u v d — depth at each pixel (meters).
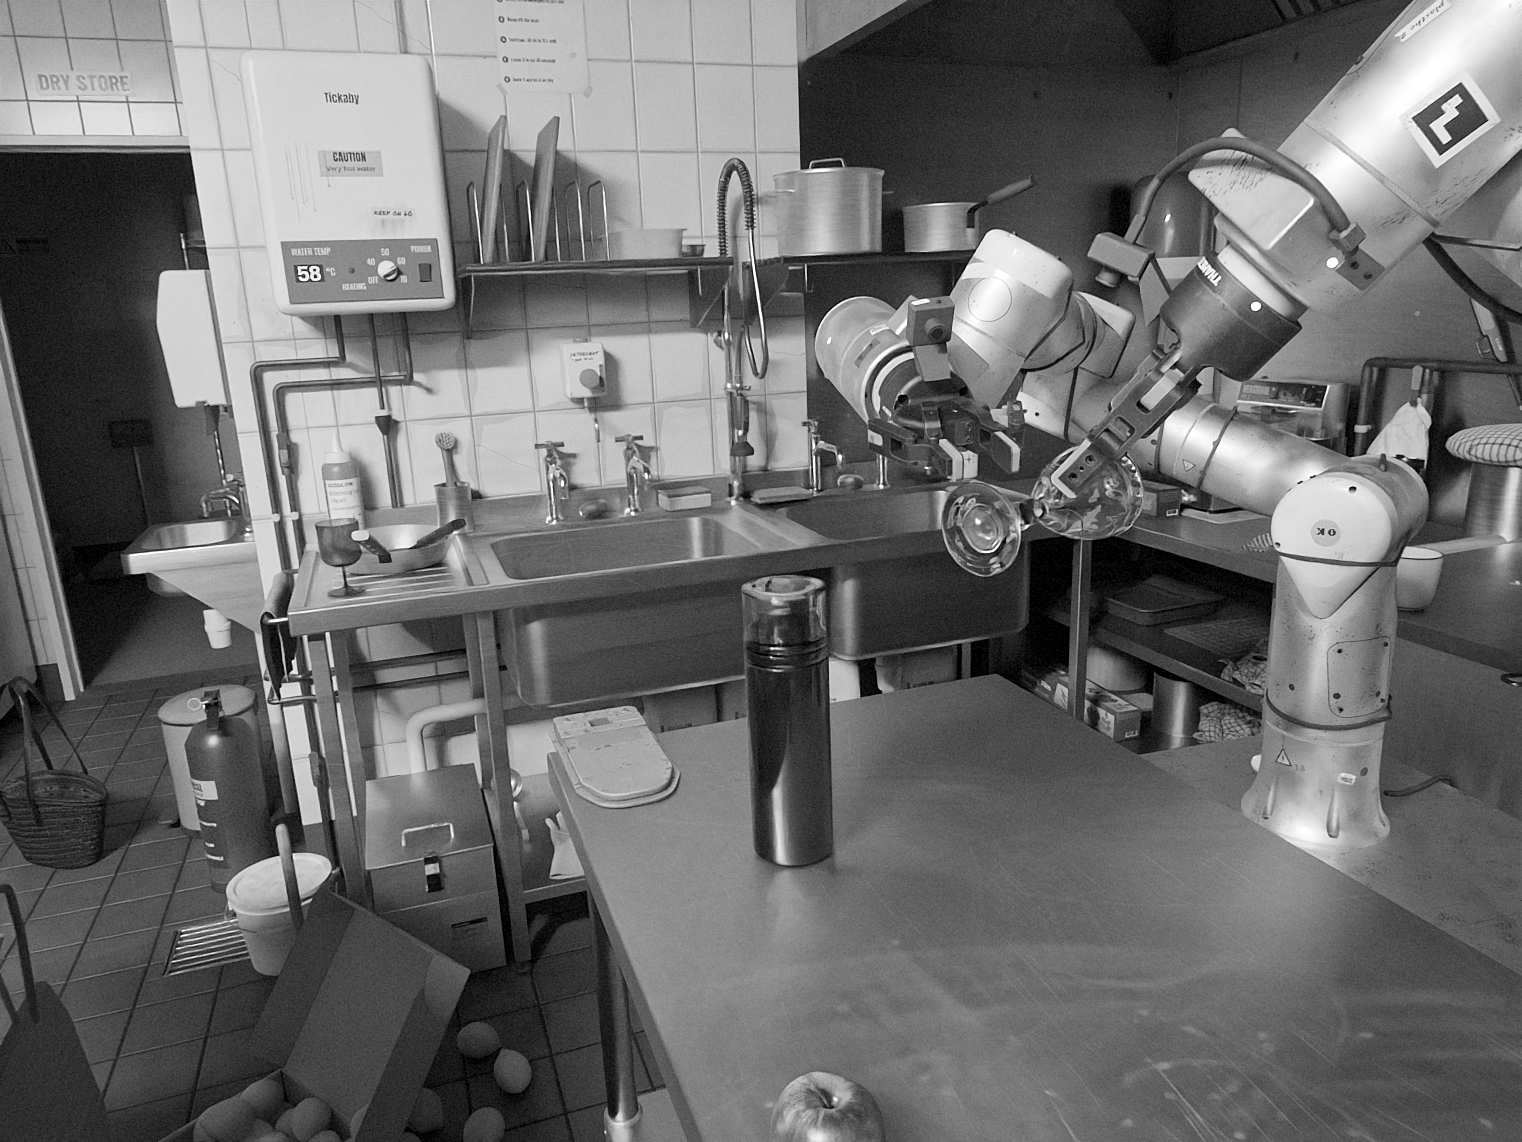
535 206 2.344
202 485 6.501
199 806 2.580
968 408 0.856
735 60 2.572
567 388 2.525
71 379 6.136
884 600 2.389
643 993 0.778
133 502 6.393
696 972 0.797
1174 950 0.799
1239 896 0.865
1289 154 0.600
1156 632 2.578
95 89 3.628
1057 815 1.011
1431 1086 0.654
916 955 0.806
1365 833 1.192
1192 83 2.963
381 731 2.656
